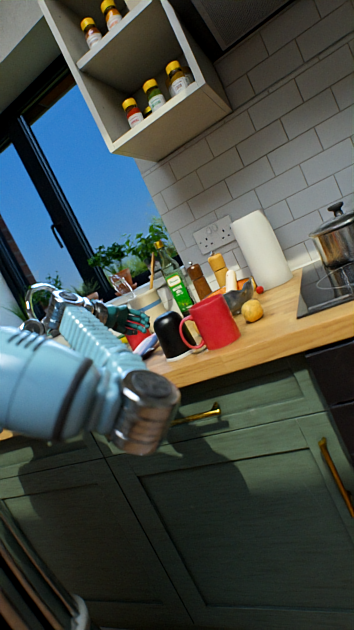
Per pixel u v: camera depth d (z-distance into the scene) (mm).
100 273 1737
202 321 724
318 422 692
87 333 619
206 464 825
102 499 1011
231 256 1238
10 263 1927
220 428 781
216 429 786
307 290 815
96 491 1011
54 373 428
